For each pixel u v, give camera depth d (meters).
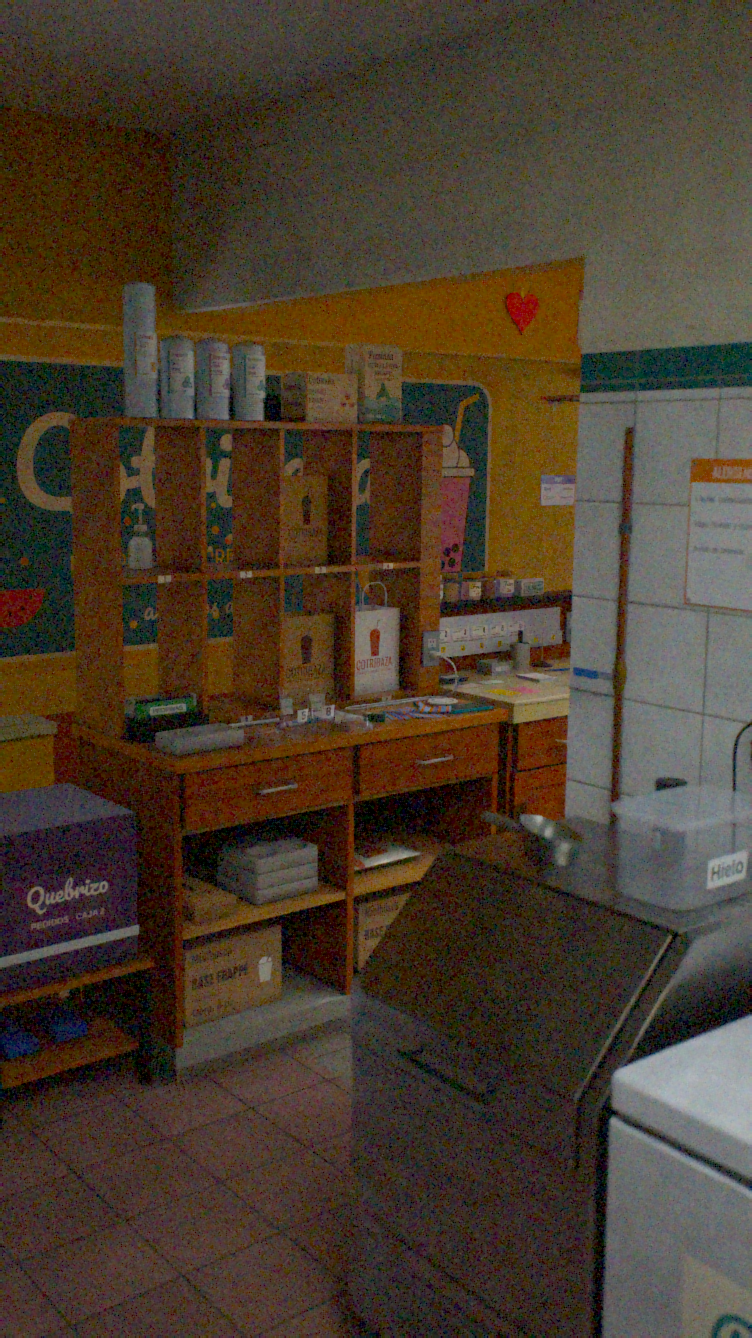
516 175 2.840
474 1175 2.215
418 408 6.432
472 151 2.938
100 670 3.741
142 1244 2.886
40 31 2.959
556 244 2.768
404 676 4.399
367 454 6.274
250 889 3.780
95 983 3.938
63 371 5.278
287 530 4.030
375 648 4.299
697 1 2.453
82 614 3.798
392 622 4.338
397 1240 2.400
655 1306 1.830
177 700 3.738
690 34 2.470
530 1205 2.113
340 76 3.272
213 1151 3.261
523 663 4.785
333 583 4.197
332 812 3.910
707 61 2.446
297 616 4.253
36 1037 3.617
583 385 2.743
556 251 2.770
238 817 3.588
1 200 3.624
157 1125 3.383
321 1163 3.211
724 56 2.417
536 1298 2.122
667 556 2.611
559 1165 2.053
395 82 3.117
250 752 3.572
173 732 3.591
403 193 3.128
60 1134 3.338
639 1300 1.852
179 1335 2.597
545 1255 2.097
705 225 2.477
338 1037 3.892
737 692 2.510
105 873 3.457
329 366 6.074
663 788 2.442
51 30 2.951
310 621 4.125
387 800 4.634
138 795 3.626
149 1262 2.823
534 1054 2.101
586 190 2.693
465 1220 2.244
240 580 4.124
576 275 5.019
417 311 4.566
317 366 6.032
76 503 3.766
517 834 2.632
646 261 2.590
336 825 3.900
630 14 2.573
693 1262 1.769
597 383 2.713
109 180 3.809
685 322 2.530
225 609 5.890
